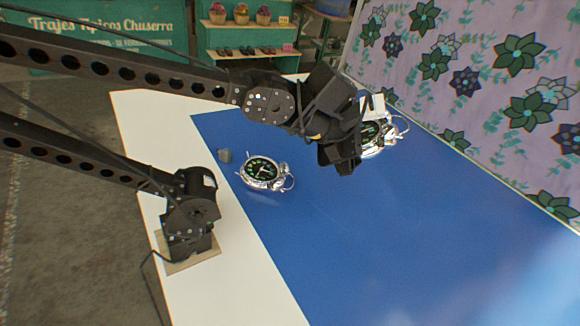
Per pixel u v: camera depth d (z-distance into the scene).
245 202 0.718
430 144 1.111
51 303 1.130
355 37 1.428
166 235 0.505
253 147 0.897
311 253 0.638
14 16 2.066
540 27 0.829
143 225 1.469
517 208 0.897
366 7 1.327
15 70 2.366
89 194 1.557
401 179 0.906
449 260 0.691
